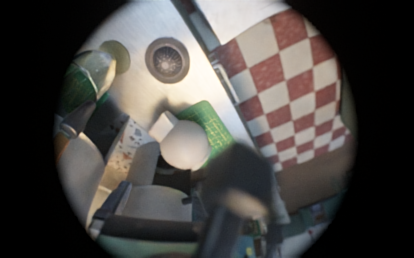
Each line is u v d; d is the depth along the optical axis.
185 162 0.342
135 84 0.339
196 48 0.289
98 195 0.520
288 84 1.302
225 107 0.403
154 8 0.228
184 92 0.363
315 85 1.306
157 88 0.351
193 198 0.157
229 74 1.222
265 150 2.051
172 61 0.284
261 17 0.289
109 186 0.551
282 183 2.972
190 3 0.833
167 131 0.343
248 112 1.534
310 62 1.137
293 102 1.456
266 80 1.271
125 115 0.402
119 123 0.422
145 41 0.271
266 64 1.163
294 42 1.021
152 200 0.337
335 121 1.682
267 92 1.363
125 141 0.482
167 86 0.349
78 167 0.198
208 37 1.003
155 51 0.285
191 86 0.352
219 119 0.430
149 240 0.063
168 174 0.655
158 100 0.376
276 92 1.365
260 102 1.446
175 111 0.405
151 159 0.429
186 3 0.831
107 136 0.446
